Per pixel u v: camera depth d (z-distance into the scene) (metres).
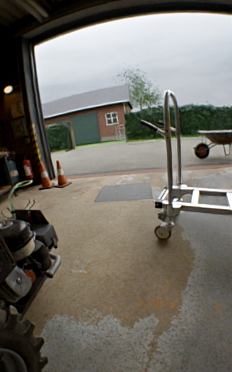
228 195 0.964
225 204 1.339
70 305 0.649
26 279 0.449
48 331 0.509
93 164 4.112
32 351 0.292
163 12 1.867
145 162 3.531
